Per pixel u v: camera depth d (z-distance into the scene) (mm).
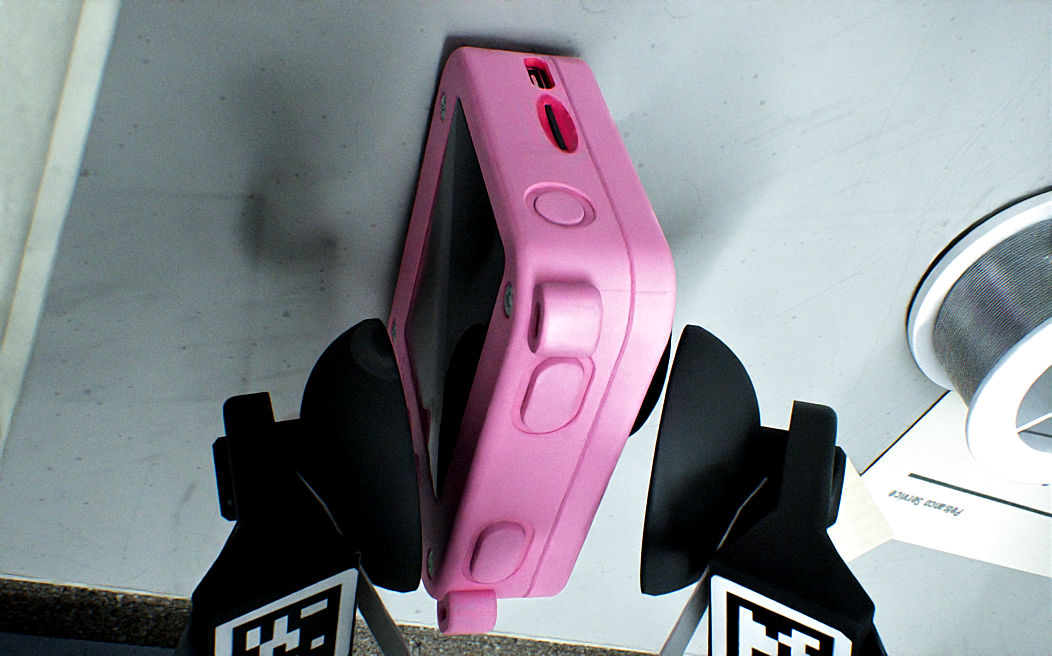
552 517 179
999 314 237
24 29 57
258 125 195
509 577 187
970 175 236
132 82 186
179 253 209
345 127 199
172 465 244
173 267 211
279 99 193
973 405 236
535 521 178
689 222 229
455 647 1685
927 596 343
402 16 187
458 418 177
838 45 208
